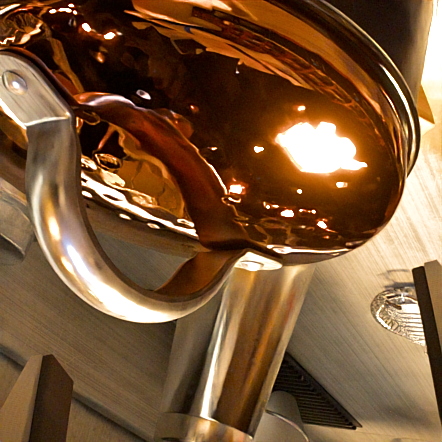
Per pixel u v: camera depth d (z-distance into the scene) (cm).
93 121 17.5
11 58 16.6
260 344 53.7
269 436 96.2
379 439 98.1
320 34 16.0
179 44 15.3
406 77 18.2
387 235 51.8
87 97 16.9
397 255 53.9
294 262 22.3
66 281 18.0
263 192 18.4
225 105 16.2
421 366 71.4
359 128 16.6
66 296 64.9
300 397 86.9
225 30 15.2
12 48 16.6
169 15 15.1
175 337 55.6
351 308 63.8
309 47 15.7
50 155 17.3
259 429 86.8
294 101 16.0
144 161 18.2
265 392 54.0
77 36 15.8
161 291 20.7
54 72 16.7
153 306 18.6
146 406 74.6
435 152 42.4
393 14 17.7
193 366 53.1
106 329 69.3
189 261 21.5
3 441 13.0
